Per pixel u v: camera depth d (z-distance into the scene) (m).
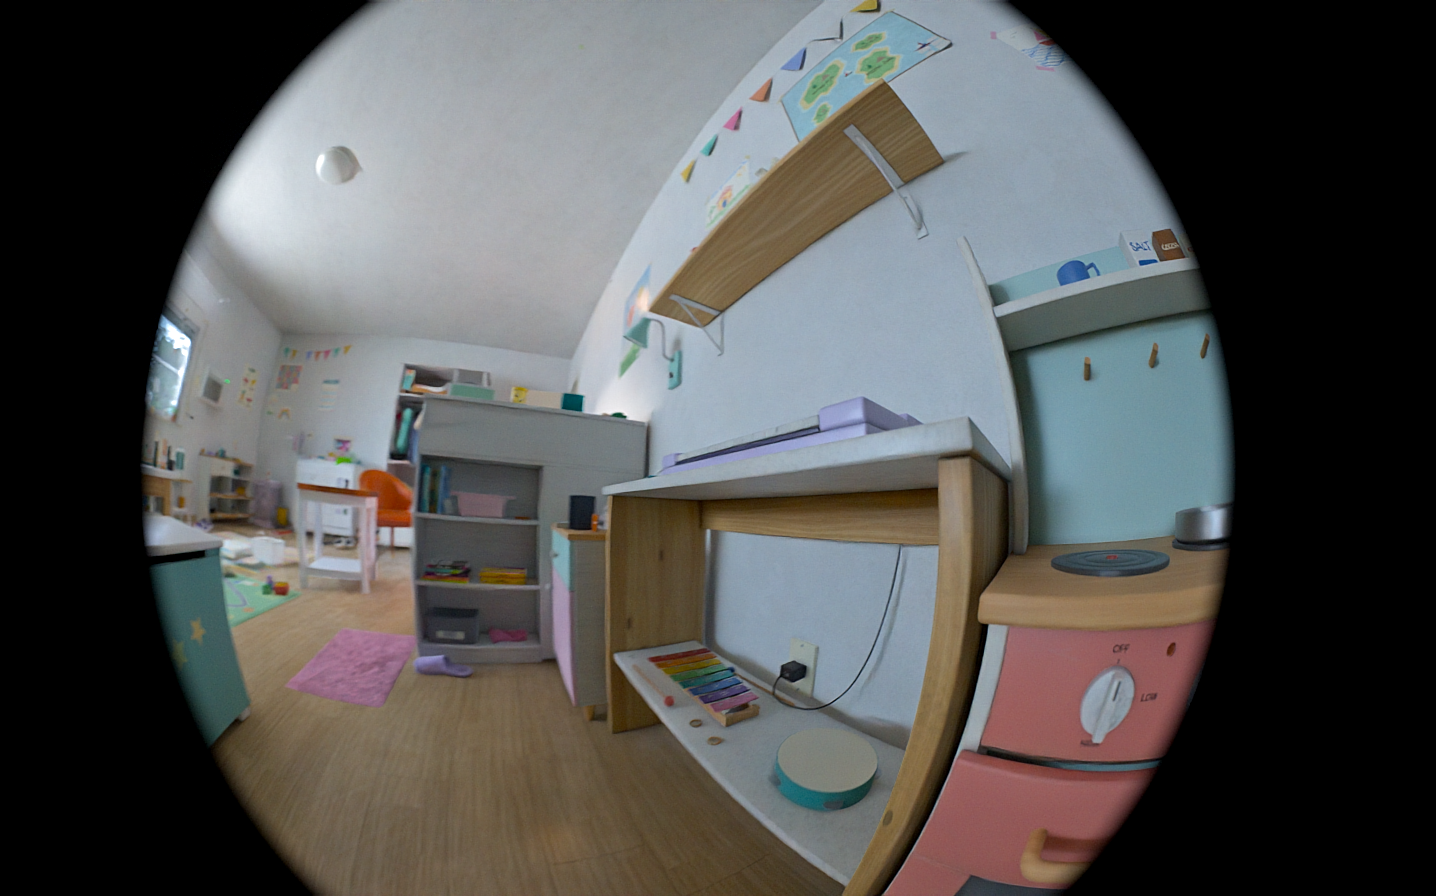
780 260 0.738
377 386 3.021
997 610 0.119
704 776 0.589
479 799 0.387
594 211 1.937
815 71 0.549
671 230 1.501
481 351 3.833
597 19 0.545
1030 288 0.242
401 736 0.462
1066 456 0.220
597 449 1.321
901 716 0.396
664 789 0.540
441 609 1.038
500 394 3.961
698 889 0.271
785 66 0.652
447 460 1.119
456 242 1.953
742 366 0.898
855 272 0.560
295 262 1.156
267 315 1.455
